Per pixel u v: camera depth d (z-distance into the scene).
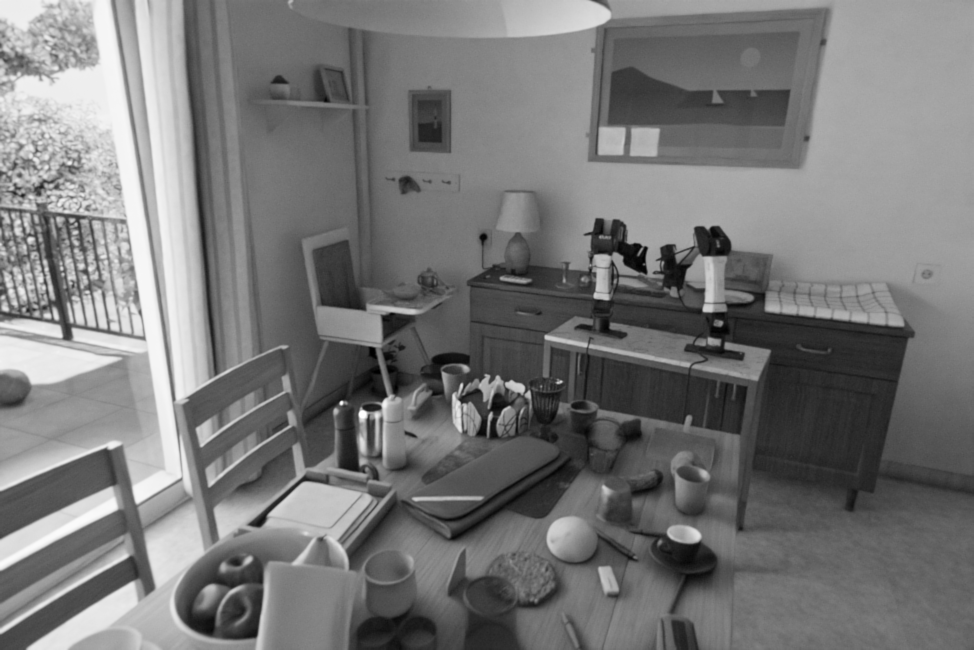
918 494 2.785
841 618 2.072
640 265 2.597
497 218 3.305
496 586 0.990
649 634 1.006
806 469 2.612
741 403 2.639
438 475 1.438
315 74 3.045
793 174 2.739
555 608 1.054
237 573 0.979
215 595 0.934
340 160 3.312
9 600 2.035
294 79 2.914
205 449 1.526
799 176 2.733
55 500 1.173
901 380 2.801
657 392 2.762
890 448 2.894
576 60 2.945
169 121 2.103
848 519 2.592
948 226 2.586
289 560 1.075
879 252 2.699
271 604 0.828
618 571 1.144
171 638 0.985
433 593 1.082
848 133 2.626
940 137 2.518
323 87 3.112
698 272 2.997
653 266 3.068
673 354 2.225
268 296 2.931
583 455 1.538
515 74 3.068
